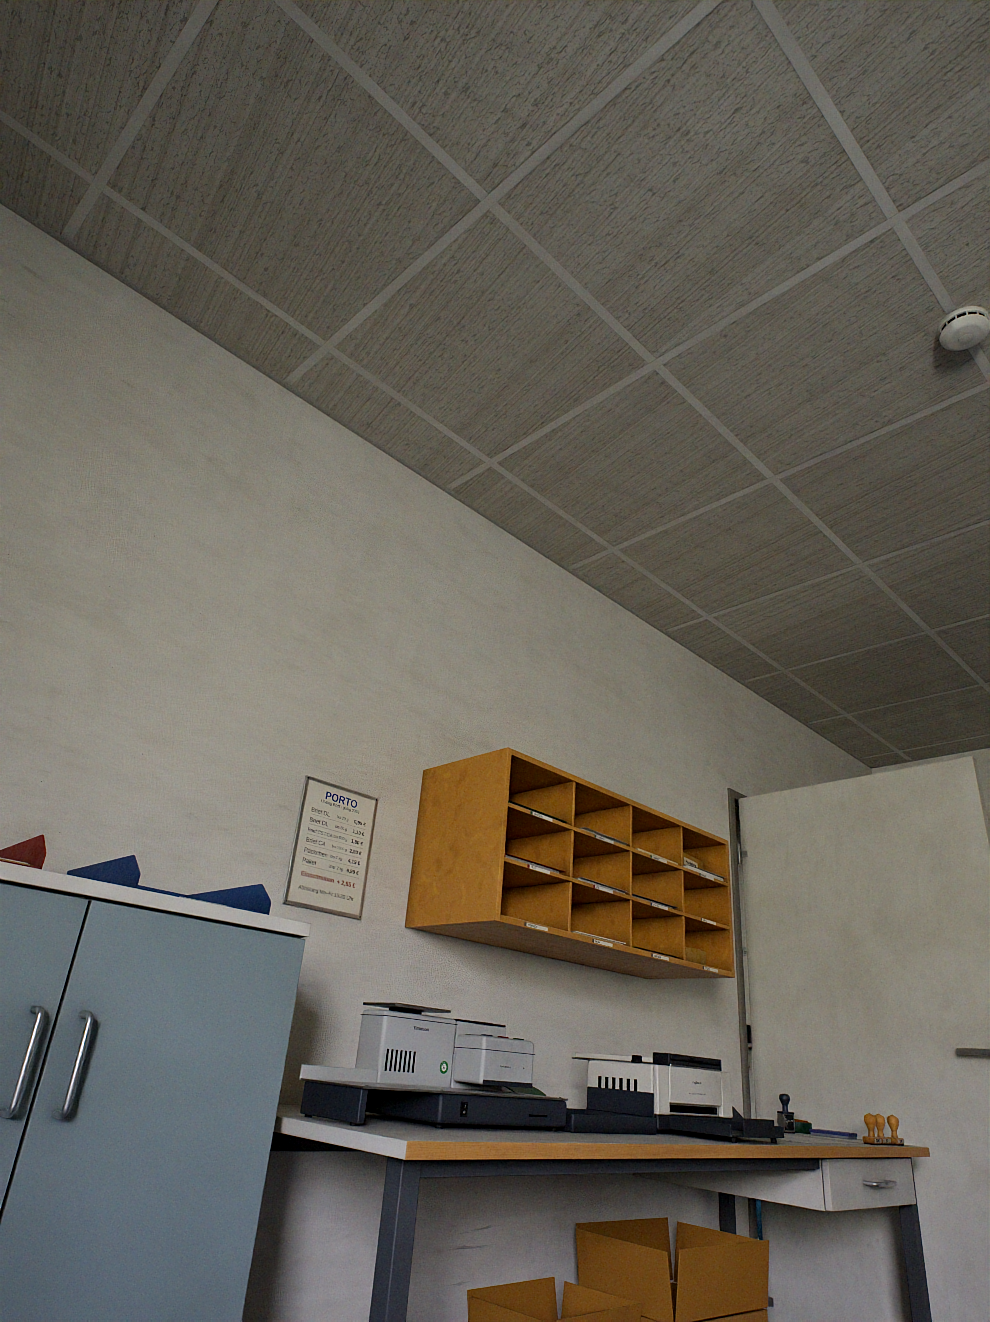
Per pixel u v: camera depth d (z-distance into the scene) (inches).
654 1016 111.13
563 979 100.89
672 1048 111.99
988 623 128.33
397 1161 50.45
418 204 73.14
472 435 99.40
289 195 73.36
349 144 68.82
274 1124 54.91
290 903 77.74
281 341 88.58
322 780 83.85
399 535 101.42
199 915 54.94
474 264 78.17
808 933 123.32
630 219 72.82
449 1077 70.50
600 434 97.48
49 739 66.99
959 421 91.10
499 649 108.85
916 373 85.60
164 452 81.47
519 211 72.98
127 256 80.47
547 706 112.69
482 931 84.49
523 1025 94.41
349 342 87.96
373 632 94.30
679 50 60.61
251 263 80.06
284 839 79.42
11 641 66.94
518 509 111.81
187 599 78.98
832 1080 113.66
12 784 64.23
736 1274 83.38
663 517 110.84
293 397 95.26
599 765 117.33
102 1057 48.83
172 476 81.39
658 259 76.14
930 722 163.13
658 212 72.02
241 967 56.15
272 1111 55.03
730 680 151.81
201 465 84.08
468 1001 89.79
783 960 124.68
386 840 87.83
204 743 76.29
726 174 68.55
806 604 127.60
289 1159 71.58
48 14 61.81
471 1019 89.43
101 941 50.46
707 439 96.80
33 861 51.67
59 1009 48.14
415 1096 62.08
